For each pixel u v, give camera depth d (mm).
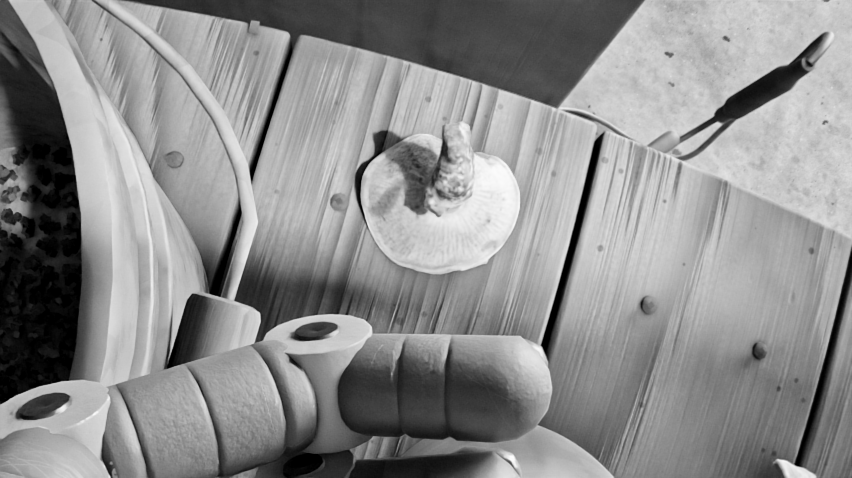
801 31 977
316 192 291
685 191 270
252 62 291
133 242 154
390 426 91
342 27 362
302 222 293
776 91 556
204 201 299
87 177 121
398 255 284
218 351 183
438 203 250
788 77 534
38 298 292
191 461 87
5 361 300
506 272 283
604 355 281
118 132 158
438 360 86
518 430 85
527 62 329
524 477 212
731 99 624
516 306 284
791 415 270
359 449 298
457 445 254
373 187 278
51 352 285
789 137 1000
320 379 91
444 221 264
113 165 124
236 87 293
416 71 281
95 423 82
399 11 323
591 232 278
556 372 285
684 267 273
